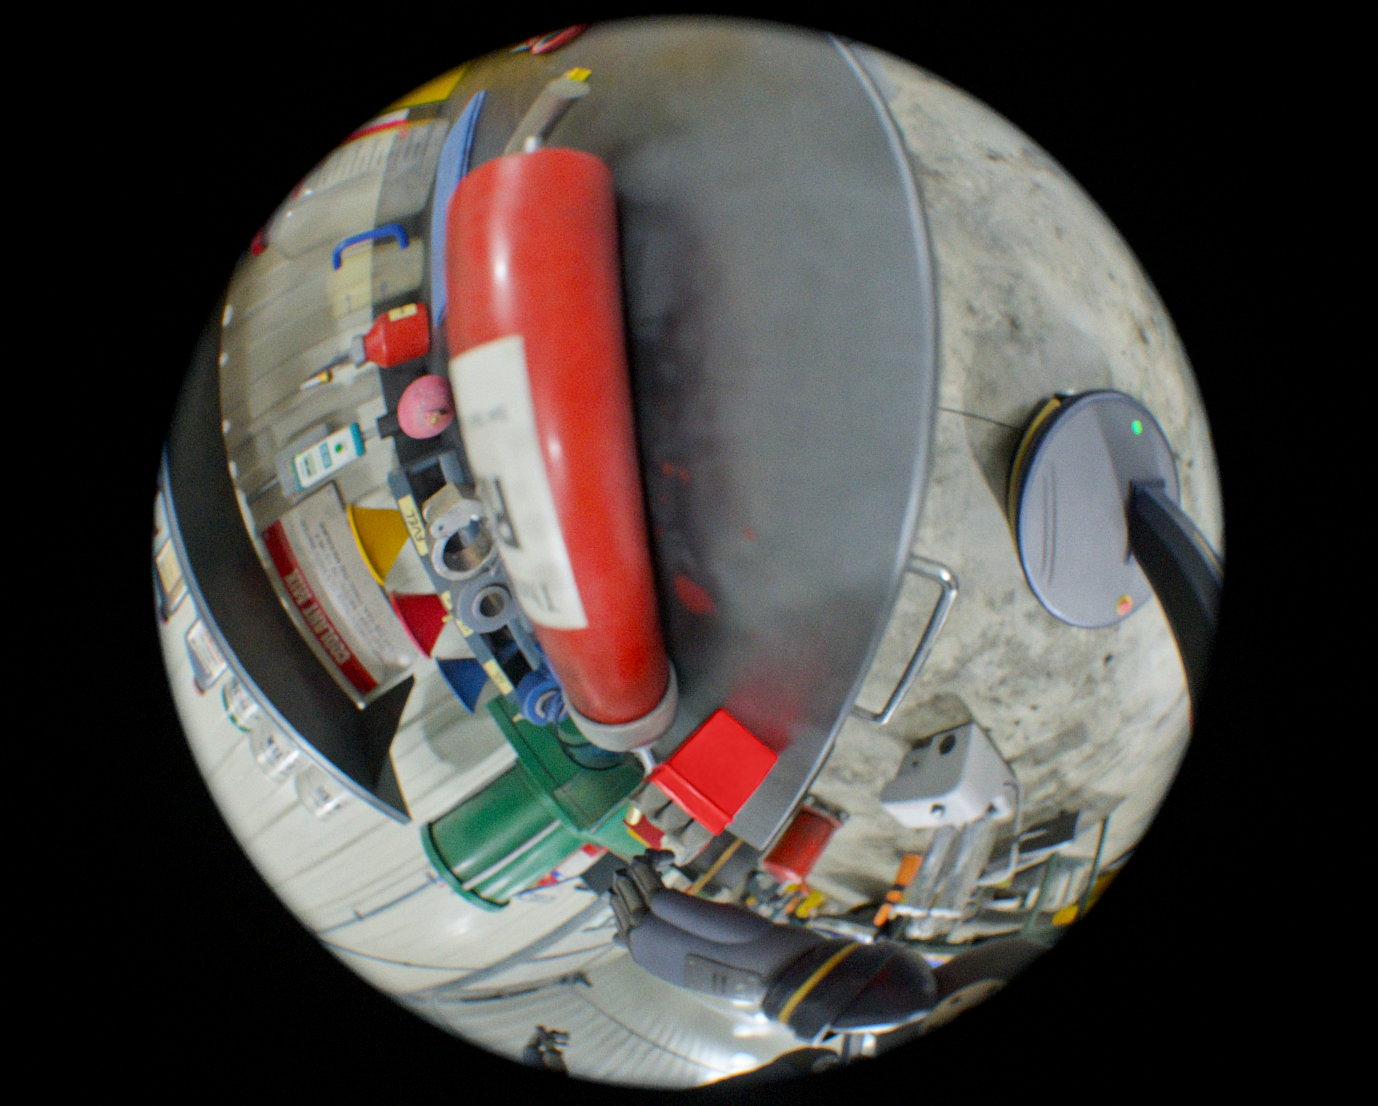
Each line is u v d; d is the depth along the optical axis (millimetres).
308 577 328
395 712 448
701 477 120
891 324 56
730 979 55
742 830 346
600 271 73
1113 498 241
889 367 62
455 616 354
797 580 112
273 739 158
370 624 455
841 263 54
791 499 100
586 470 96
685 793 154
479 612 365
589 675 138
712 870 940
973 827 686
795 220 53
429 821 445
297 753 196
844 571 98
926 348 53
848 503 87
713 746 176
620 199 75
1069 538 354
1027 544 438
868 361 65
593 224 62
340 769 230
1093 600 325
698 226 69
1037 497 392
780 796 210
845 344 66
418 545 385
